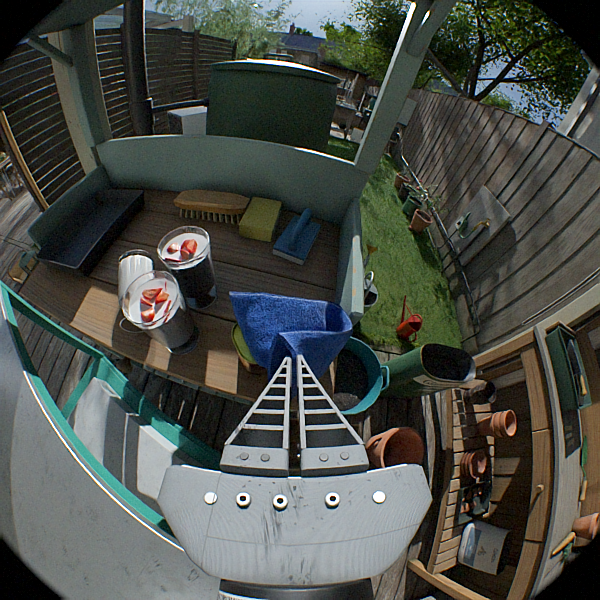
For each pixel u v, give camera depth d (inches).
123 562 3.27
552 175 25.26
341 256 15.75
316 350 8.66
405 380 34.46
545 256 31.11
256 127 21.52
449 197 77.99
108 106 36.49
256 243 16.21
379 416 43.07
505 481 24.17
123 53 25.48
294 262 15.85
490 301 50.32
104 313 10.73
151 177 16.86
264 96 18.11
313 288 14.89
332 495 2.40
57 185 33.50
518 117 31.12
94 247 11.36
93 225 14.20
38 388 7.32
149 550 4.44
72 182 38.91
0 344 6.43
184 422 35.26
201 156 14.96
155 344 10.69
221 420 37.28
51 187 31.55
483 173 54.83
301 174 15.68
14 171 46.58
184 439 27.24
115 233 13.52
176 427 28.32
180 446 26.44
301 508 2.28
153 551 4.49
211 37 54.75
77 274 11.18
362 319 56.57
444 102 75.11
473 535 17.13
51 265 10.36
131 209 14.57
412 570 20.06
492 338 46.67
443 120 79.17
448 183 78.54
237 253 15.33
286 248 15.28
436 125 86.70
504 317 43.83
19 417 5.09
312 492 2.55
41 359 30.11
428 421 43.55
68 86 5.99
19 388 6.03
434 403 46.43
